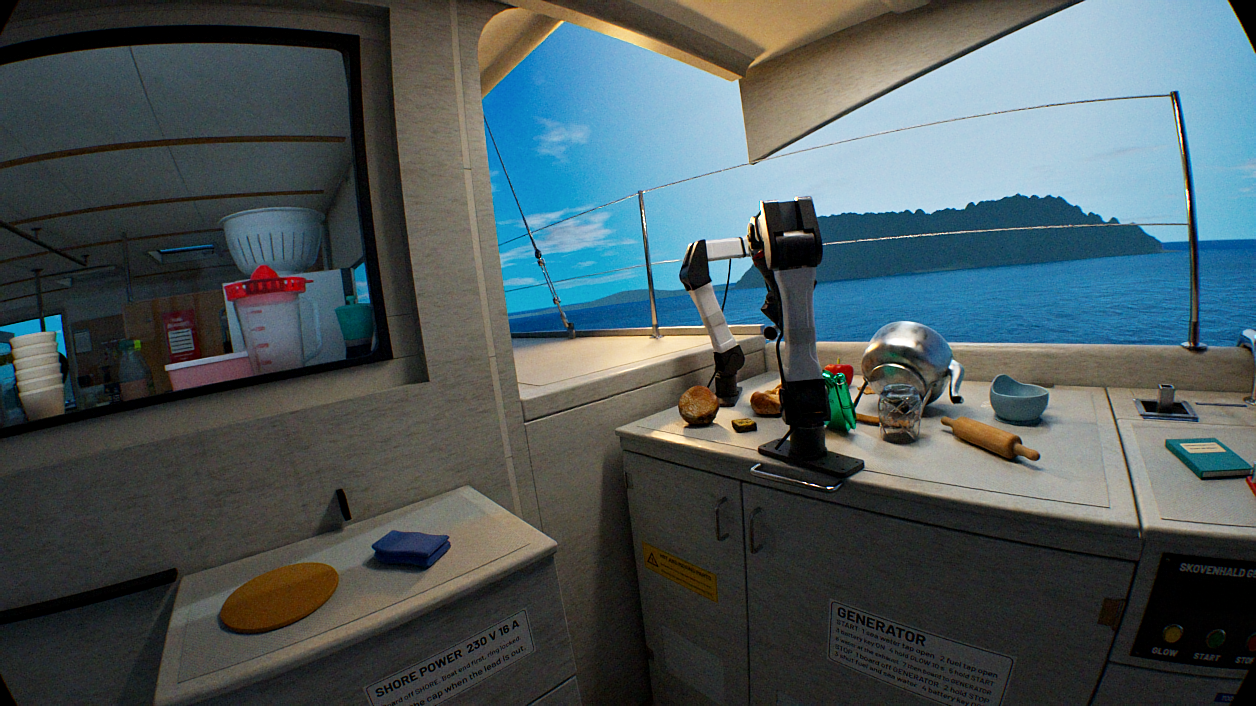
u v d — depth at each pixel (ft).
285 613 1.617
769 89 4.844
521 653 2.100
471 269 3.078
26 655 1.191
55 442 1.572
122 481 1.744
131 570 1.732
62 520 1.497
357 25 2.561
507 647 2.049
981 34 3.148
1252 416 1.640
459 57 2.928
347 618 1.642
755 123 5.073
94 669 1.484
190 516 1.978
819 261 2.476
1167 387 2.188
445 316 2.968
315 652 1.453
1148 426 2.035
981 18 3.103
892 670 2.256
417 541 2.113
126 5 1.591
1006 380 2.801
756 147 5.132
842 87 4.234
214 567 2.022
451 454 3.013
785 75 4.662
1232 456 1.333
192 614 1.580
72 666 1.391
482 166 3.097
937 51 3.475
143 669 1.688
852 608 2.423
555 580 2.234
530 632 2.135
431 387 2.916
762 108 4.964
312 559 2.125
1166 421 2.031
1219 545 1.005
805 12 3.765
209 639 1.430
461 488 3.002
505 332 3.265
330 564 2.075
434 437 2.934
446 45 2.856
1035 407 2.461
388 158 2.790
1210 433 1.685
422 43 2.744
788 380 2.570
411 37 2.690
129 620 1.684
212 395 2.172
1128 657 1.298
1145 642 1.236
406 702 1.709
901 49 3.709
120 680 1.579
